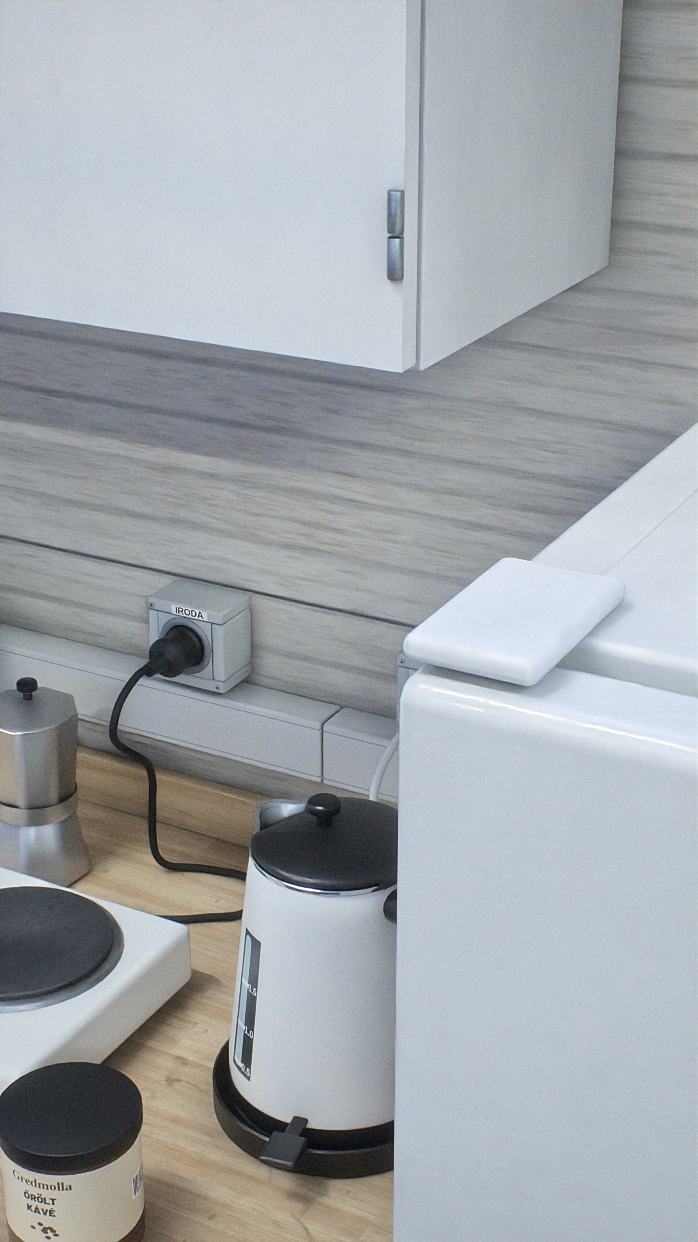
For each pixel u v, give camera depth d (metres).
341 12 1.035
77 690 1.715
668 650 0.785
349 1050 1.281
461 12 1.069
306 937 1.258
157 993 1.453
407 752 0.781
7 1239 1.249
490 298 1.182
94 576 1.710
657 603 0.829
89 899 1.505
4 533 1.745
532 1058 0.806
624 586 0.847
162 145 1.121
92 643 1.742
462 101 1.092
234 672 1.632
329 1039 1.278
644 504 0.941
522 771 0.755
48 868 1.633
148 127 1.121
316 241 1.094
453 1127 0.842
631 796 0.735
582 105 1.253
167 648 1.591
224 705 1.638
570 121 1.240
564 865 0.762
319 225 1.089
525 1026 0.801
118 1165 1.196
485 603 0.799
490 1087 0.823
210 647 1.611
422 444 1.496
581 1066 0.794
